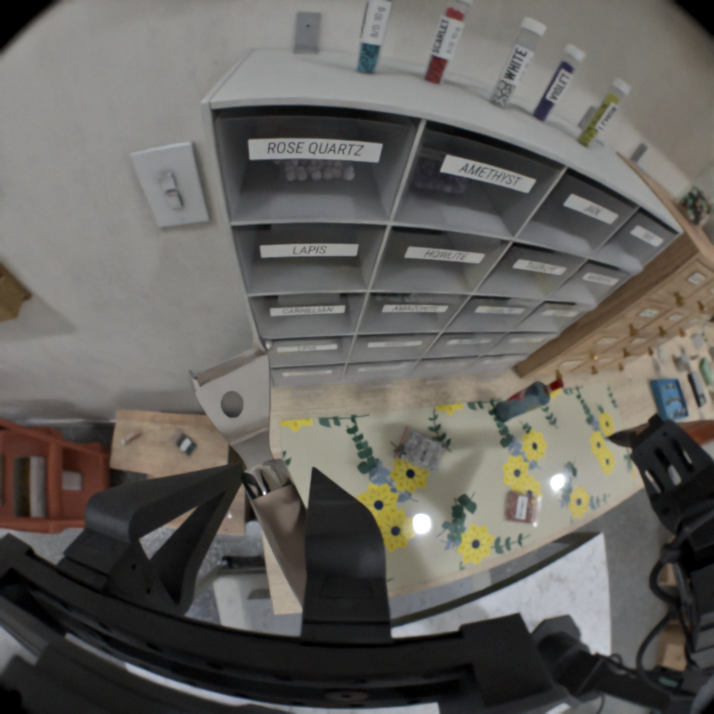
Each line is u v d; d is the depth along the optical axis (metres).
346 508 0.083
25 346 0.442
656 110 0.175
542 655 0.357
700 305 0.288
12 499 0.547
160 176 0.238
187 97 0.179
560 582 0.462
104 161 0.203
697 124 0.163
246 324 0.581
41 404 0.778
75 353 0.532
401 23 0.148
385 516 0.404
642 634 1.023
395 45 0.169
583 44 0.135
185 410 1.061
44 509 0.577
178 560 0.082
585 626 0.418
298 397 0.454
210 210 0.317
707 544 0.085
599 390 0.577
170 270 0.395
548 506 0.447
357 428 0.450
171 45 0.126
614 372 0.615
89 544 0.052
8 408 0.752
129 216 0.283
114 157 0.205
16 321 0.361
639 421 0.572
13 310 0.279
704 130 0.165
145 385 0.780
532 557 1.225
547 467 0.477
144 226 0.306
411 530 0.401
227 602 0.791
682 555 0.102
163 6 0.090
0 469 0.554
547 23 0.126
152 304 0.457
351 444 0.439
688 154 0.216
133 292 0.414
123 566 0.052
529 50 0.108
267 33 0.144
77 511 0.837
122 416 0.729
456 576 0.381
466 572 0.385
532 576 0.464
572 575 0.471
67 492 0.854
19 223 0.206
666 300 0.284
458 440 0.470
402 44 0.168
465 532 0.411
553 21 0.122
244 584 0.834
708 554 0.083
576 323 0.395
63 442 0.681
